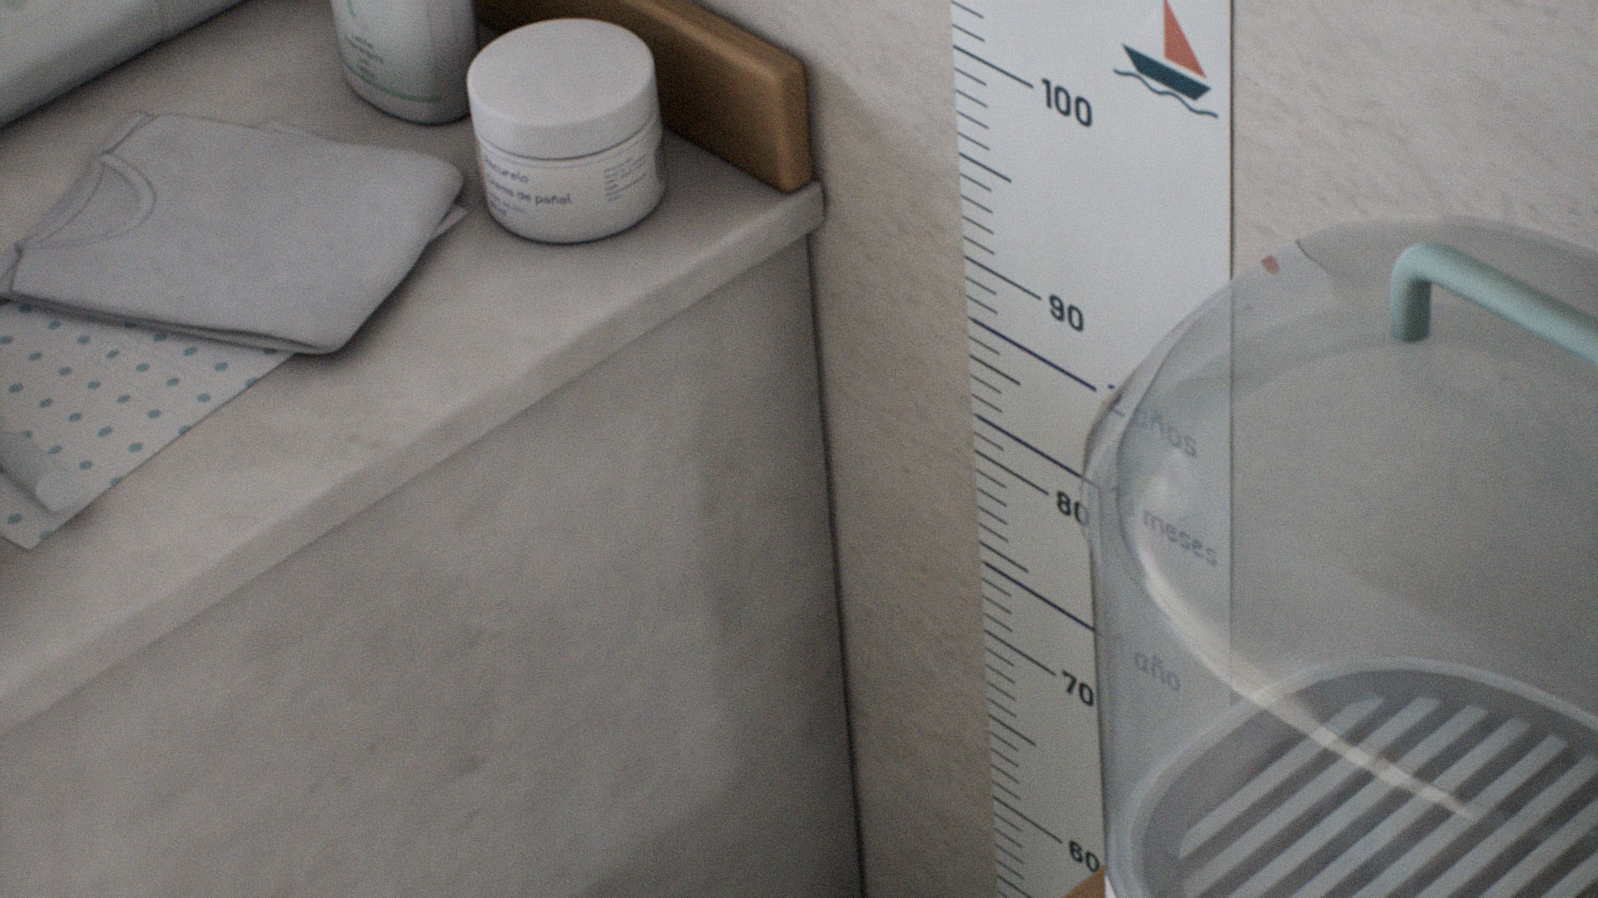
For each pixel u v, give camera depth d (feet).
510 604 5.309
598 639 5.476
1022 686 5.592
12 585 4.801
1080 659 5.446
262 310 5.099
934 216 5.189
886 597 5.757
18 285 5.192
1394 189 4.484
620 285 5.178
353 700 5.169
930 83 5.049
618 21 5.389
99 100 5.593
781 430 5.561
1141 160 4.797
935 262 5.240
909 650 5.783
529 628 5.360
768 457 5.567
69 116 5.567
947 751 5.845
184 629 4.888
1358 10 4.382
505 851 5.537
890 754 5.975
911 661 5.794
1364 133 4.475
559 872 5.646
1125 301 4.962
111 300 5.147
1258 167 4.645
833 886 6.161
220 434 4.997
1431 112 4.375
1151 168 4.790
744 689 5.768
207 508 4.887
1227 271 4.779
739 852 5.941
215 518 4.871
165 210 5.332
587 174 5.179
